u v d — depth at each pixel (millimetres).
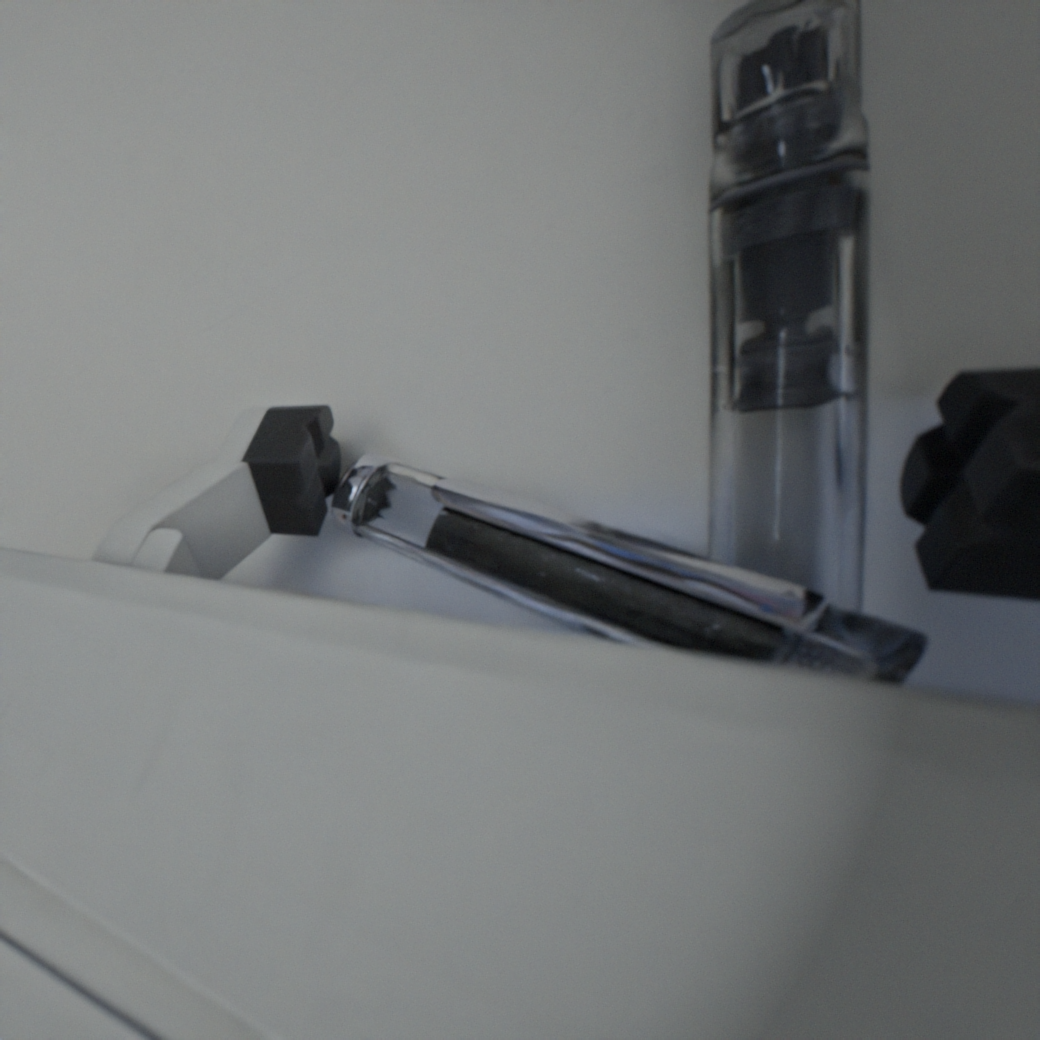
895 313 64
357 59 102
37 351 165
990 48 58
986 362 60
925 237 62
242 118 118
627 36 78
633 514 82
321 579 114
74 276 153
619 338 81
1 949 51
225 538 97
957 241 61
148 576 73
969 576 52
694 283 75
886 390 65
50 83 153
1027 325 58
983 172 59
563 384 86
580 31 81
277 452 90
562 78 83
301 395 114
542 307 87
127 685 62
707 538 76
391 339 102
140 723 58
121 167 140
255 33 114
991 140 59
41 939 50
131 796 53
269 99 113
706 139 73
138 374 141
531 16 85
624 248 80
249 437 96
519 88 86
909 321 63
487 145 90
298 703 51
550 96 84
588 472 85
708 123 73
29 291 165
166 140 130
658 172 77
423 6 94
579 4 81
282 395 117
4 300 173
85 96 145
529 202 87
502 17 87
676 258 76
